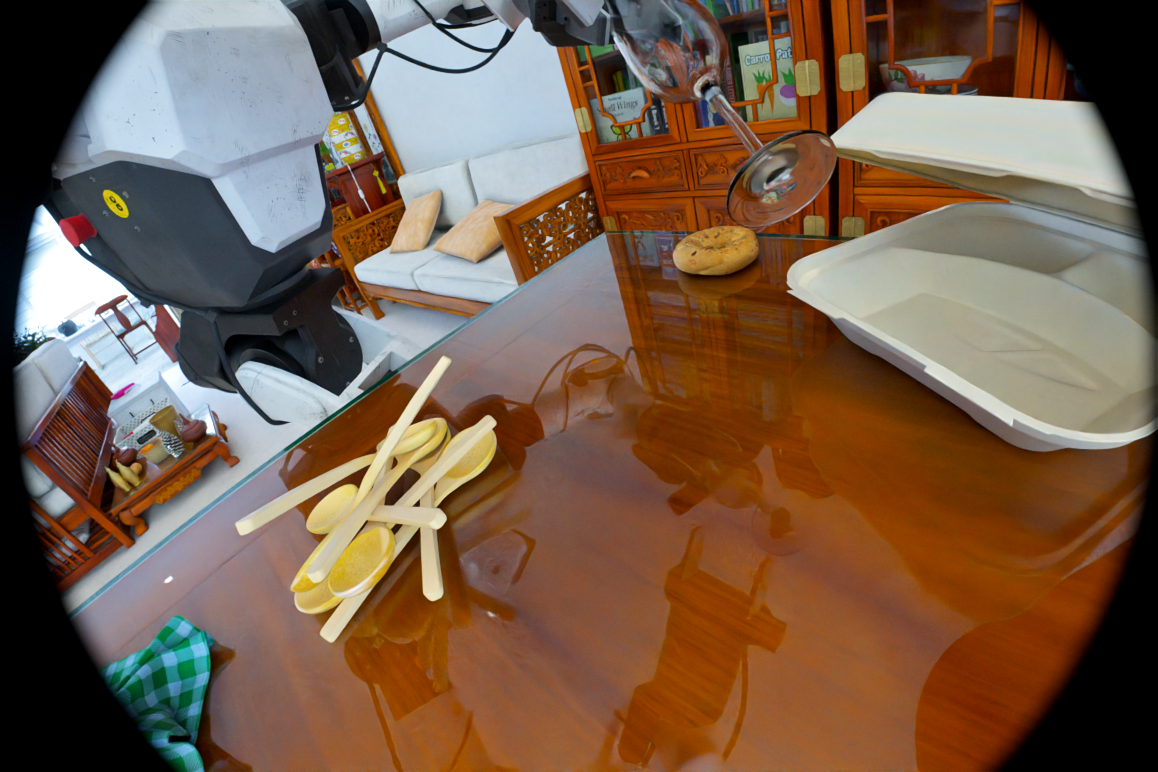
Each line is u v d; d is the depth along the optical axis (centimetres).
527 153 204.7
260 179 39.5
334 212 295.5
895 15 102.8
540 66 194.7
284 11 39.1
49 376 192.9
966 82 79.2
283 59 38.6
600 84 155.0
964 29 94.2
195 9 30.3
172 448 186.1
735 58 127.6
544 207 163.5
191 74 29.9
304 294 49.9
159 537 170.6
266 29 35.9
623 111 144.8
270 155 39.9
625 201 162.4
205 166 33.2
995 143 15.3
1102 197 11.2
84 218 37.4
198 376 55.8
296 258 47.7
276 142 39.7
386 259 276.8
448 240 221.5
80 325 483.3
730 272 42.9
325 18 49.6
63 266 539.7
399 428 25.1
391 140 314.8
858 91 94.7
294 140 41.8
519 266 161.3
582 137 157.1
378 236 311.0
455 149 272.4
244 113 35.6
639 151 145.7
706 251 42.6
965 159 16.2
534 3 29.7
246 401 50.9
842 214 114.9
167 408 207.1
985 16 89.3
